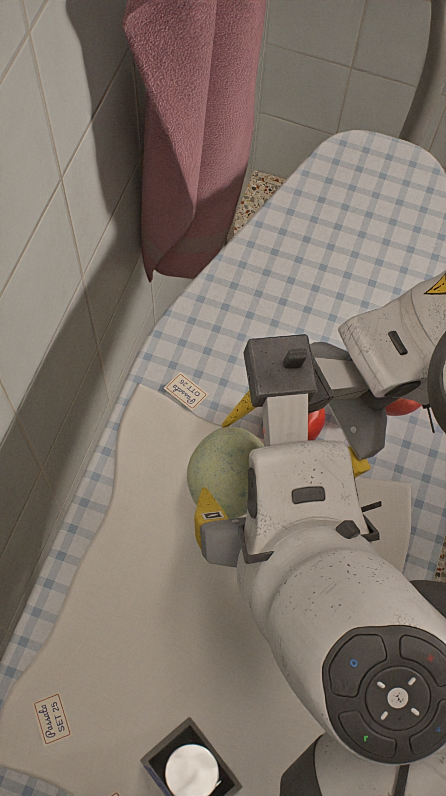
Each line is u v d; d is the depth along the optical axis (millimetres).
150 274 1348
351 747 444
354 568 487
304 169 1119
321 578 487
